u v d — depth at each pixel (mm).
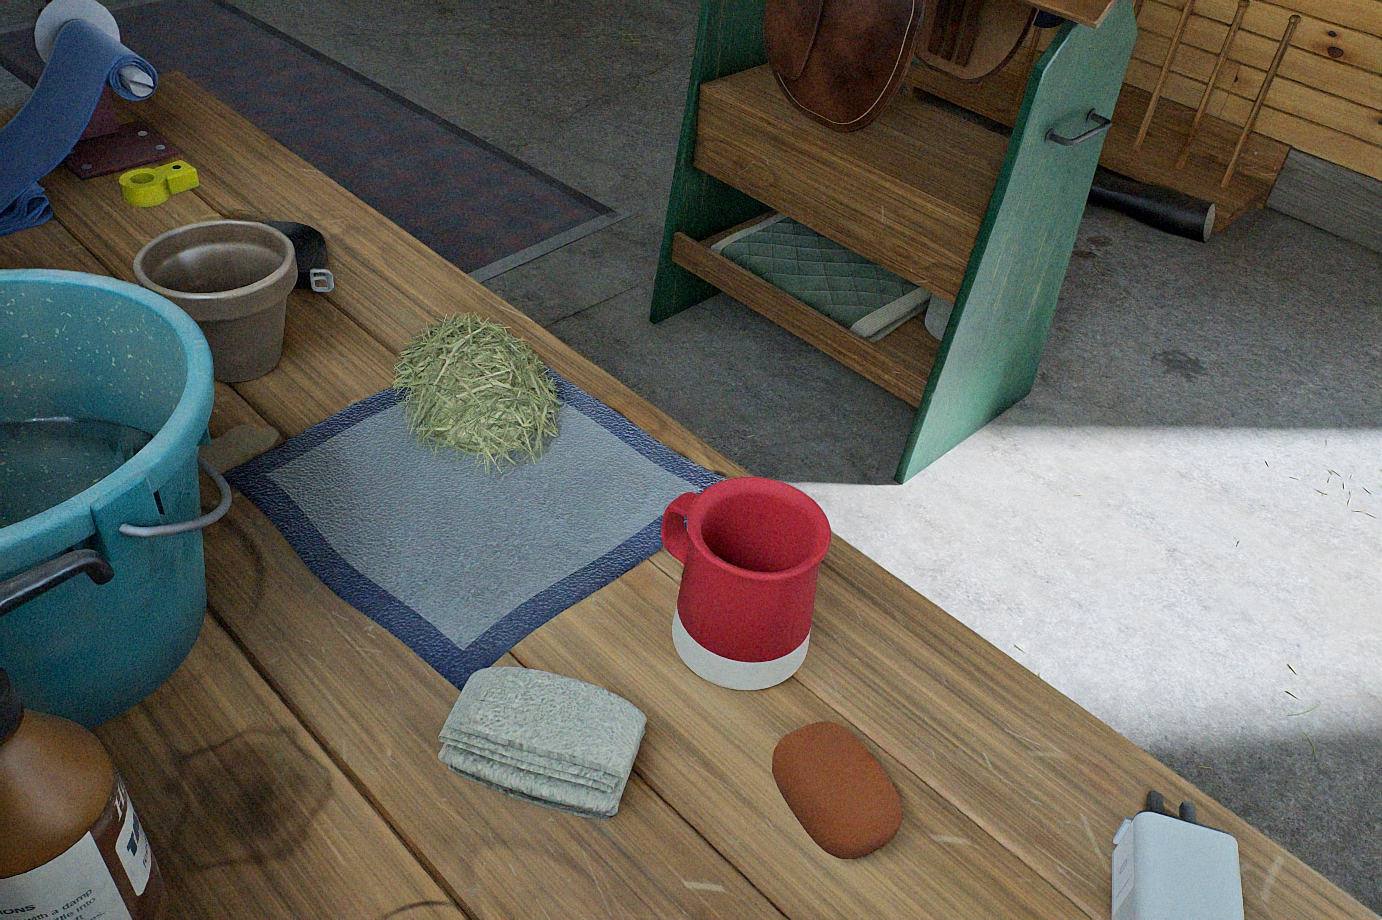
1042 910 608
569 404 906
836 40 1955
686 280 2605
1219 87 3297
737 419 2366
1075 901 615
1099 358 2656
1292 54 3122
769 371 2506
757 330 2627
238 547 761
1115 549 2156
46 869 462
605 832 622
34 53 3455
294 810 616
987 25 2176
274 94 3374
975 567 2087
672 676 708
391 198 2954
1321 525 2260
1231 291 2950
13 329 675
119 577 585
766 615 660
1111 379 2594
